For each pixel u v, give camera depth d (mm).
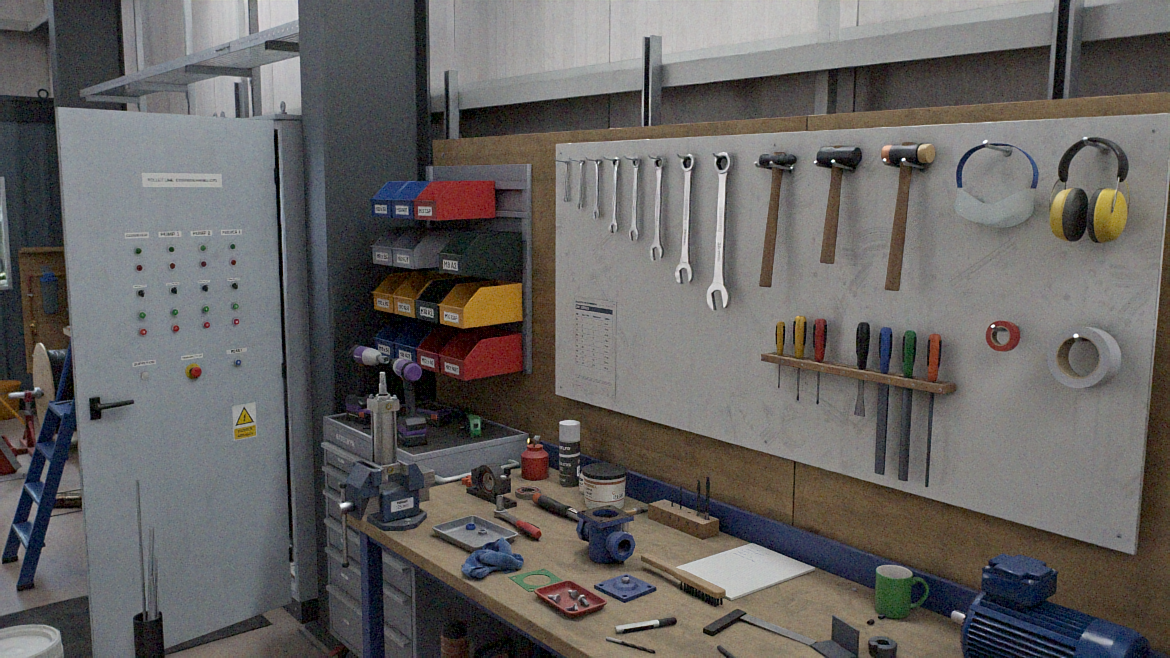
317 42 3524
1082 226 1788
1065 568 1945
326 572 3862
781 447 2452
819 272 2316
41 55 10158
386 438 2647
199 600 3706
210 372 3653
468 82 3965
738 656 1948
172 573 3612
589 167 2952
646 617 2122
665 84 2799
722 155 2496
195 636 3707
